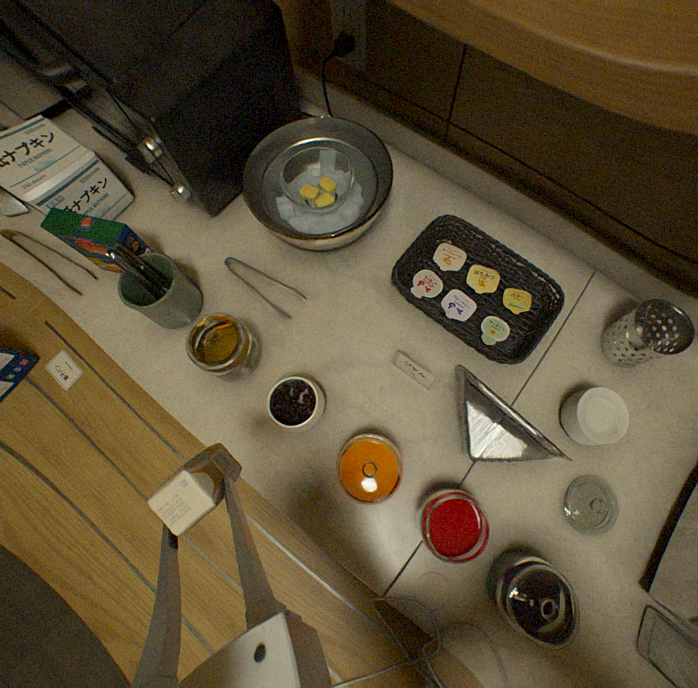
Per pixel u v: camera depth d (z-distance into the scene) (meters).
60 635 1.242
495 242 0.591
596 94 0.265
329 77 0.685
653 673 0.479
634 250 0.566
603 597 0.494
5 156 0.575
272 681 0.170
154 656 0.212
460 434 0.561
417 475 0.546
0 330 0.682
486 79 0.500
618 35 0.252
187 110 0.486
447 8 0.282
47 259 0.666
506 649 0.480
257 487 0.547
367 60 0.597
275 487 0.546
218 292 0.637
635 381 0.576
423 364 0.593
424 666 0.517
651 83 0.249
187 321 0.605
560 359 0.590
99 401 0.639
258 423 0.573
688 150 0.434
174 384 0.593
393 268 0.582
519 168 0.590
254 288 0.637
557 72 0.268
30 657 1.237
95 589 0.557
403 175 0.695
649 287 0.581
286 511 0.537
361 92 0.669
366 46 0.573
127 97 0.466
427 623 0.491
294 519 0.533
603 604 0.492
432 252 0.645
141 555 0.567
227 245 0.662
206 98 0.497
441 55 0.513
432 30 0.494
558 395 0.574
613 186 0.507
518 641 0.482
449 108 0.580
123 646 0.537
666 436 0.551
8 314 0.691
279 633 0.183
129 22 0.495
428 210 0.672
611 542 0.512
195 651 0.530
